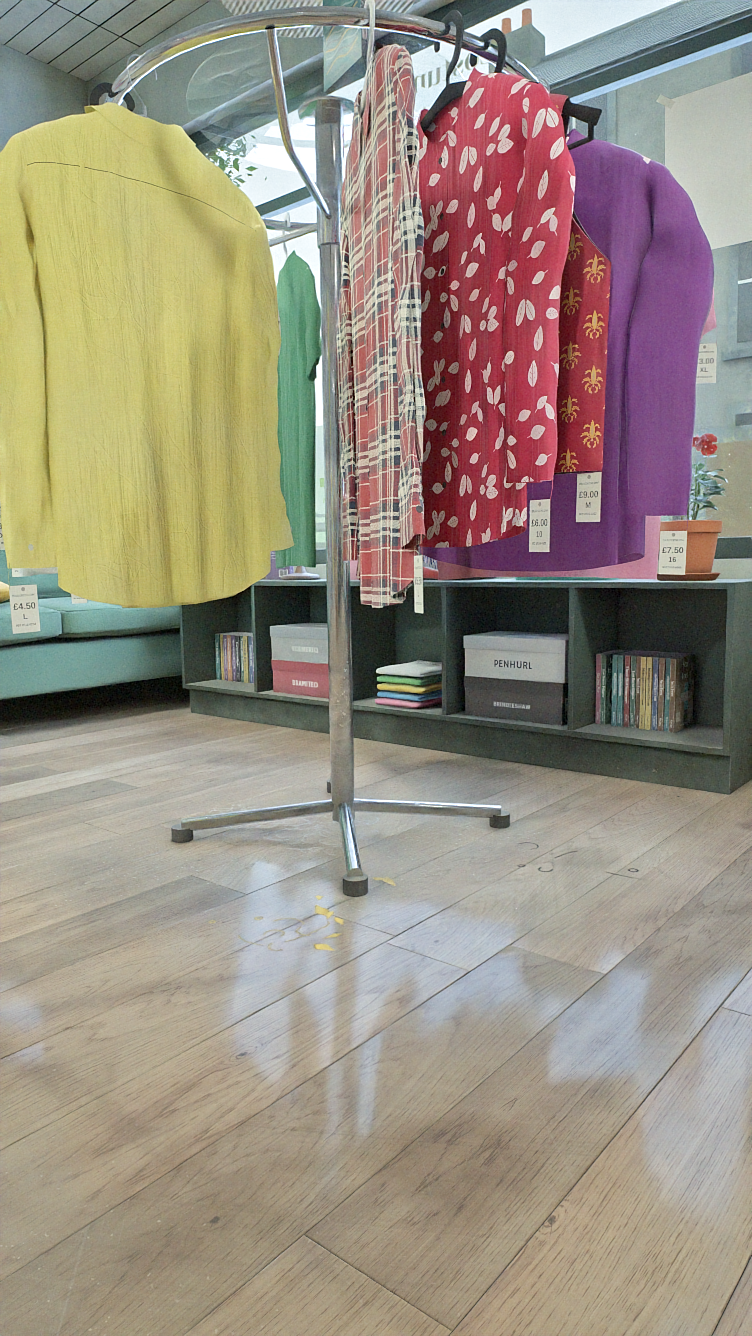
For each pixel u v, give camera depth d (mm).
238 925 1336
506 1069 942
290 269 1937
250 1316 628
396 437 1133
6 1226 718
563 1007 1072
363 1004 1089
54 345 1259
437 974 1165
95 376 1313
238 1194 757
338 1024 1042
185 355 1422
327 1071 944
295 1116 866
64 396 1276
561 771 2278
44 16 3252
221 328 1469
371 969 1183
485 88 1182
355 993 1117
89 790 2159
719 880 1484
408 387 1059
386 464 1203
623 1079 918
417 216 1020
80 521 1310
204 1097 899
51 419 1271
